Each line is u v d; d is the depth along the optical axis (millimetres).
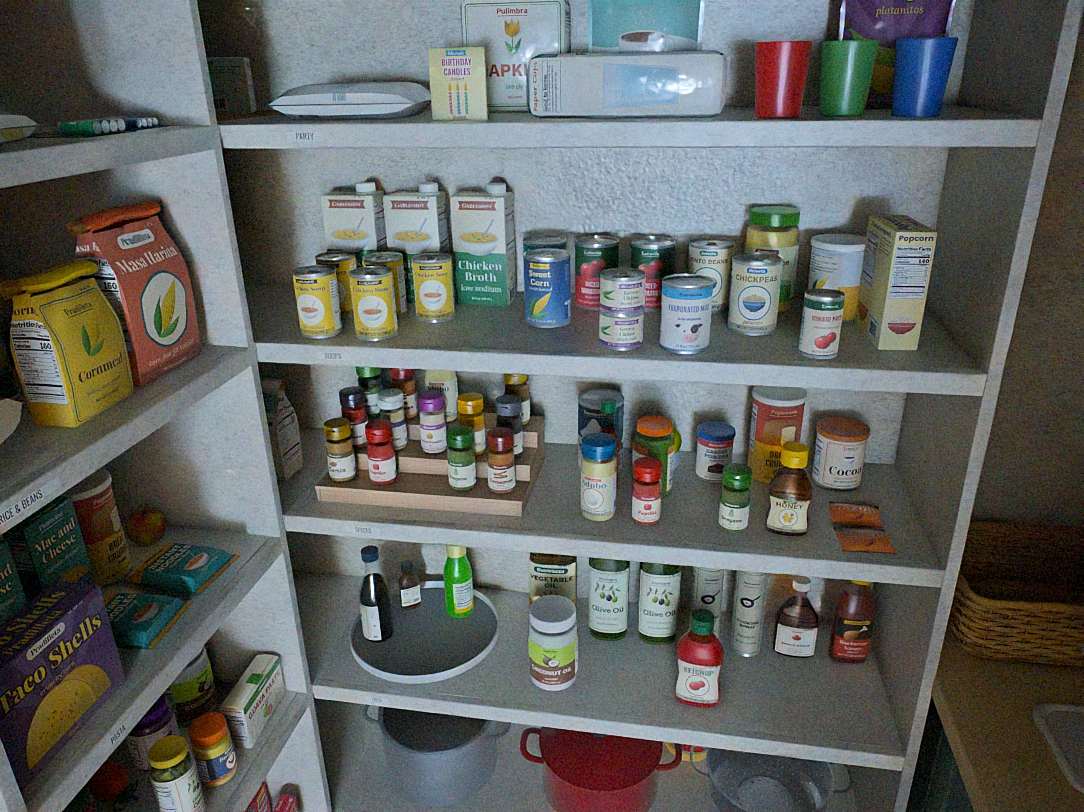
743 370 1120
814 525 1306
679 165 1362
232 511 1358
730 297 1245
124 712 993
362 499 1393
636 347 1184
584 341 1220
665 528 1305
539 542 1294
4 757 815
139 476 1365
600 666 1544
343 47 1386
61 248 1219
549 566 1568
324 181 1486
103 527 1208
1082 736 1129
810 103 1289
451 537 1321
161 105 1103
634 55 1047
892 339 1152
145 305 1057
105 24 1073
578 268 1365
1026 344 1374
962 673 1263
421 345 1217
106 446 934
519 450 1408
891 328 1146
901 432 1461
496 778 1721
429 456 1428
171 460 1339
